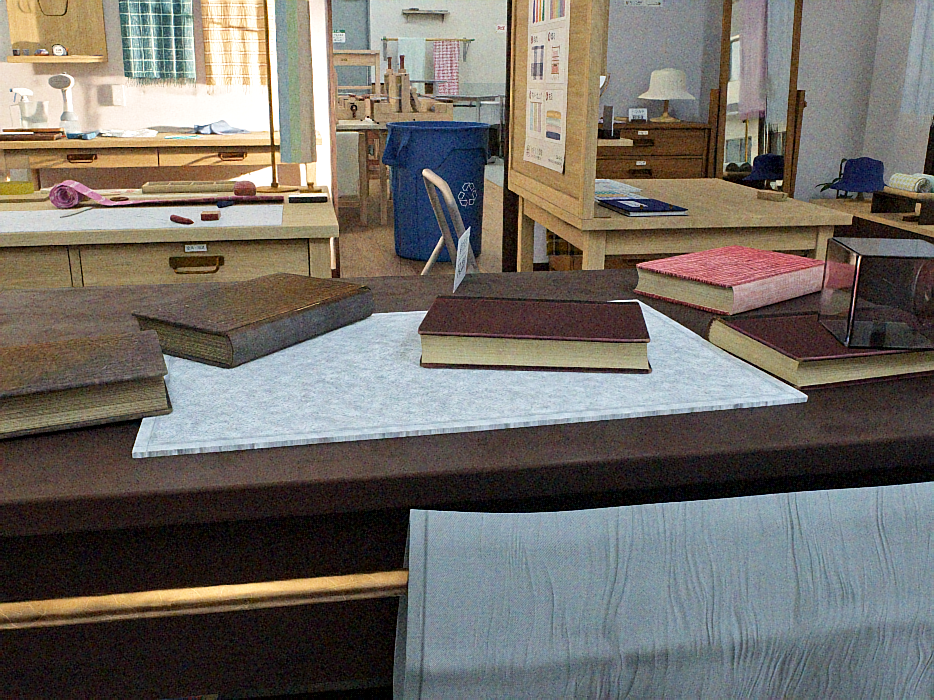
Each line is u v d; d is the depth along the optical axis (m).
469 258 2.314
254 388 0.676
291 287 0.854
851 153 4.938
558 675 0.518
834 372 0.703
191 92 4.233
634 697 0.536
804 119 4.829
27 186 2.528
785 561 0.541
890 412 0.649
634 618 0.521
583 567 0.519
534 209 2.748
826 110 4.836
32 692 0.572
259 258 2.084
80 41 4.064
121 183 4.298
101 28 4.064
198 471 0.546
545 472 0.562
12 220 2.098
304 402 0.649
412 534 0.509
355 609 0.597
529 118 2.638
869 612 0.549
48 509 0.511
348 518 0.575
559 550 0.519
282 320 0.758
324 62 4.301
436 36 11.415
